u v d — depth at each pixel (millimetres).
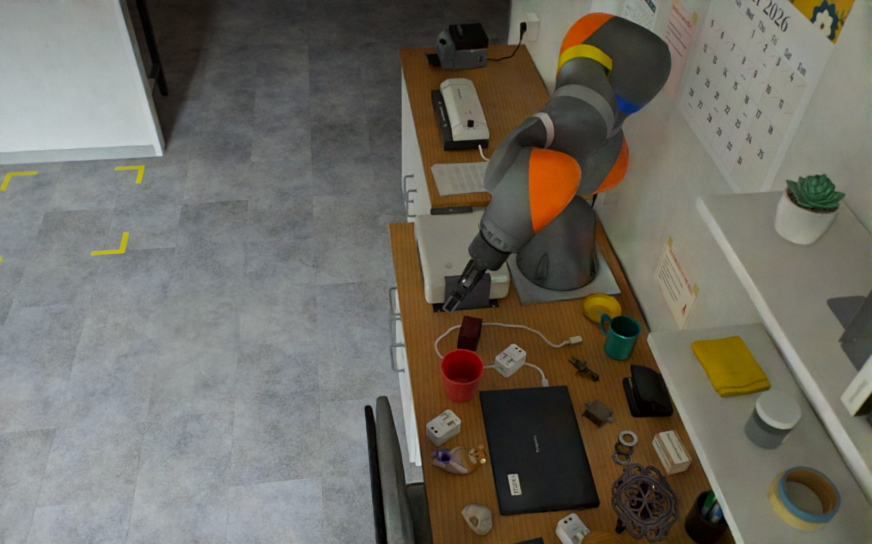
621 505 1557
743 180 1485
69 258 3157
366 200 3515
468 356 1806
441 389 1831
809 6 1241
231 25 4717
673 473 1687
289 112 4028
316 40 4620
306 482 2451
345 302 3038
